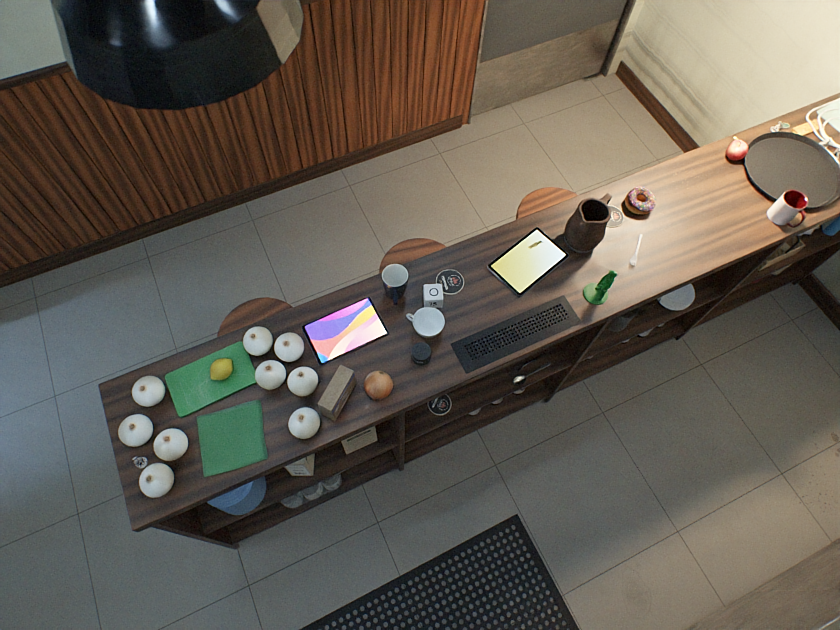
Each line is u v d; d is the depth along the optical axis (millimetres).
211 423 1676
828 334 3008
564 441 2735
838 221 2597
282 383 1704
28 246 2916
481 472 2665
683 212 2046
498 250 1964
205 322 2991
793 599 2014
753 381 2885
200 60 631
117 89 653
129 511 1568
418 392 1732
